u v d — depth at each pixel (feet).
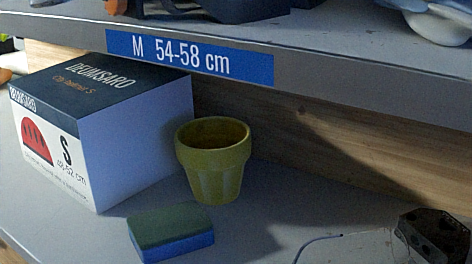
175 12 1.260
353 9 1.409
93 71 2.395
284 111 2.326
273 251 1.833
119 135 2.046
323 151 2.283
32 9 1.655
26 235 1.855
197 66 1.139
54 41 1.462
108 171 2.036
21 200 2.105
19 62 3.756
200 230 1.804
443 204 2.022
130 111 2.068
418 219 1.835
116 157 2.058
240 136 2.209
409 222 1.821
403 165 2.072
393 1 1.131
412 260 1.588
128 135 2.089
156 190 2.238
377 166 2.148
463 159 1.900
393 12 1.381
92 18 1.394
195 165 1.982
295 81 1.005
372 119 2.080
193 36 1.115
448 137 1.908
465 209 1.967
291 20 1.272
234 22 1.233
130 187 2.164
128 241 1.874
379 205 2.102
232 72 1.086
